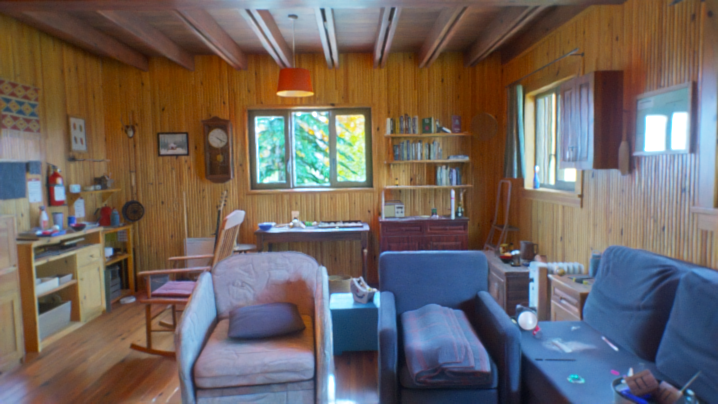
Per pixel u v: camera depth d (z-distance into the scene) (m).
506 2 2.951
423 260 2.869
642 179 2.850
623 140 2.969
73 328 4.010
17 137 3.892
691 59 2.418
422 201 5.413
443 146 5.373
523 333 2.588
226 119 5.142
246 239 5.391
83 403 2.727
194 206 5.352
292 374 2.160
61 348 3.596
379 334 2.213
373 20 4.116
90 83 4.998
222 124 5.148
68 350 3.553
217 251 3.354
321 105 5.284
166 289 3.537
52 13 3.555
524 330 2.635
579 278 3.139
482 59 4.938
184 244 5.282
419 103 5.332
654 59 2.718
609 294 2.529
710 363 1.764
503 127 5.377
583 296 2.855
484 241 5.470
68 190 4.572
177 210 5.347
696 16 2.377
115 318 4.314
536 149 4.696
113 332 3.935
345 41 4.776
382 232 5.014
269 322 2.371
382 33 3.913
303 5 2.932
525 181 4.757
